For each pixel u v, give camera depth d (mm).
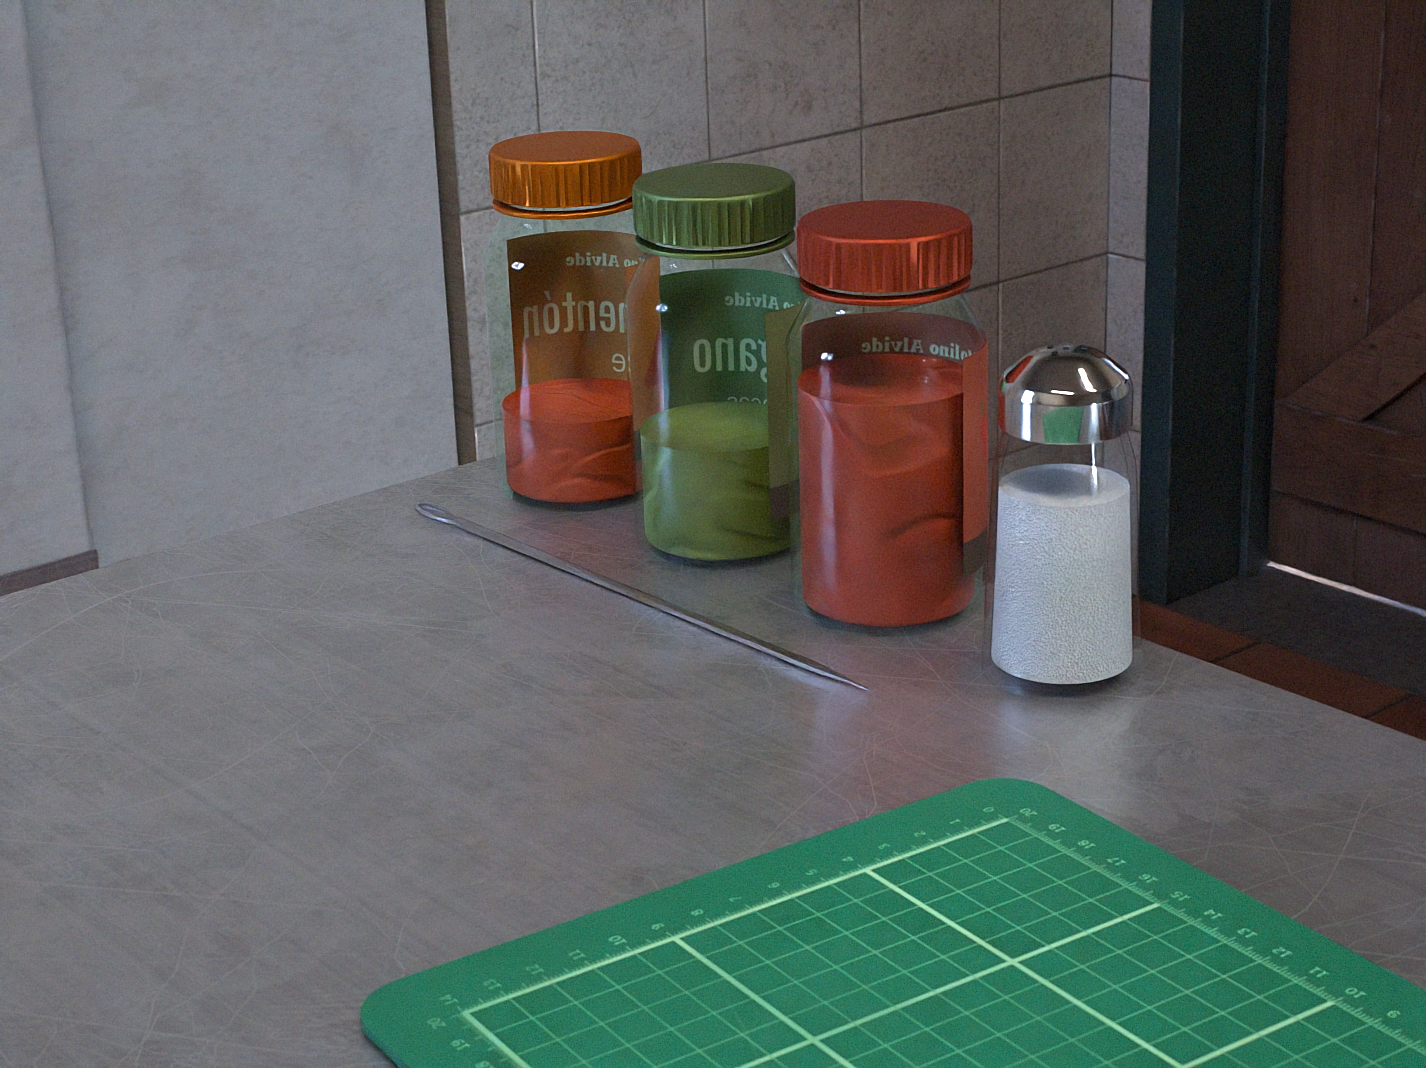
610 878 575
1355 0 2814
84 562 2104
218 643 711
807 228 674
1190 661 676
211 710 668
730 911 552
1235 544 3076
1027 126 2809
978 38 2726
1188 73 2806
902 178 2705
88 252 2122
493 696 671
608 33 2410
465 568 758
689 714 656
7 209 1986
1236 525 3068
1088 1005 511
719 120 2524
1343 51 2843
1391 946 535
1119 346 2969
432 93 2336
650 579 745
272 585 750
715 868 578
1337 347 2952
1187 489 2989
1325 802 598
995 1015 509
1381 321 2896
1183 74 2801
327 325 2290
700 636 704
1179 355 2918
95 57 2083
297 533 791
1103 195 2918
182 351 2202
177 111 2142
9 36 1952
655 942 540
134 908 569
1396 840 579
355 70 2243
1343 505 2980
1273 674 2826
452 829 600
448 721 657
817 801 607
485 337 2406
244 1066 507
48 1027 523
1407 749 623
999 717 648
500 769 629
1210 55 2822
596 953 537
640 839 592
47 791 626
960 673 674
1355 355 2915
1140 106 2854
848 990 520
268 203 2220
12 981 541
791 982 523
